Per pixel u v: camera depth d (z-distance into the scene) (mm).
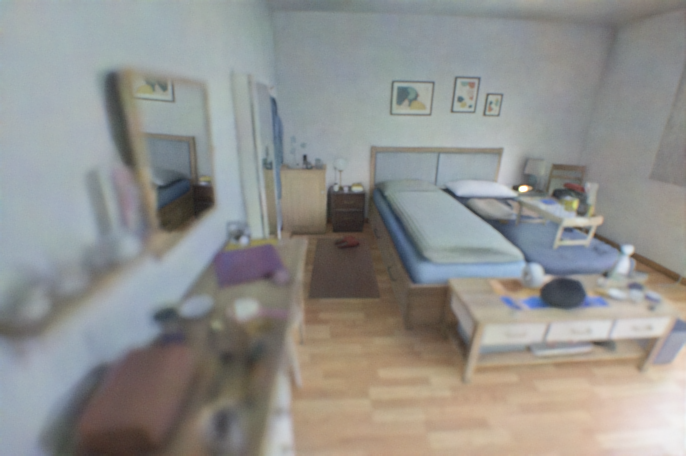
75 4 668
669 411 1475
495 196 3290
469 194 3270
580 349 1692
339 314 2235
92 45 726
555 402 1548
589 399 1559
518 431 1407
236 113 1819
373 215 3465
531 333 1542
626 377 1686
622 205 3217
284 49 3207
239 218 1976
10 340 455
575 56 3331
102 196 769
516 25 3196
